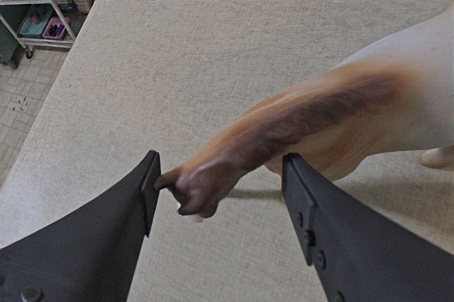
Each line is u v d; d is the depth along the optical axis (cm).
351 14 22.9
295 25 24.7
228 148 10.0
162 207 24.0
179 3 31.6
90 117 31.3
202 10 29.8
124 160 27.4
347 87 10.7
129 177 10.7
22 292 6.2
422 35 11.2
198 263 21.3
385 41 12.1
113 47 33.7
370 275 5.3
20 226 30.1
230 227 21.2
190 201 10.3
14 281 6.6
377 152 12.4
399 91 10.6
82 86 33.6
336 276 6.3
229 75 25.7
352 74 11.5
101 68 33.3
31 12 168.1
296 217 8.9
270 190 20.9
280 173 13.7
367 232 6.2
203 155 10.6
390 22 21.4
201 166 10.4
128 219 8.6
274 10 26.1
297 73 23.1
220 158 10.0
